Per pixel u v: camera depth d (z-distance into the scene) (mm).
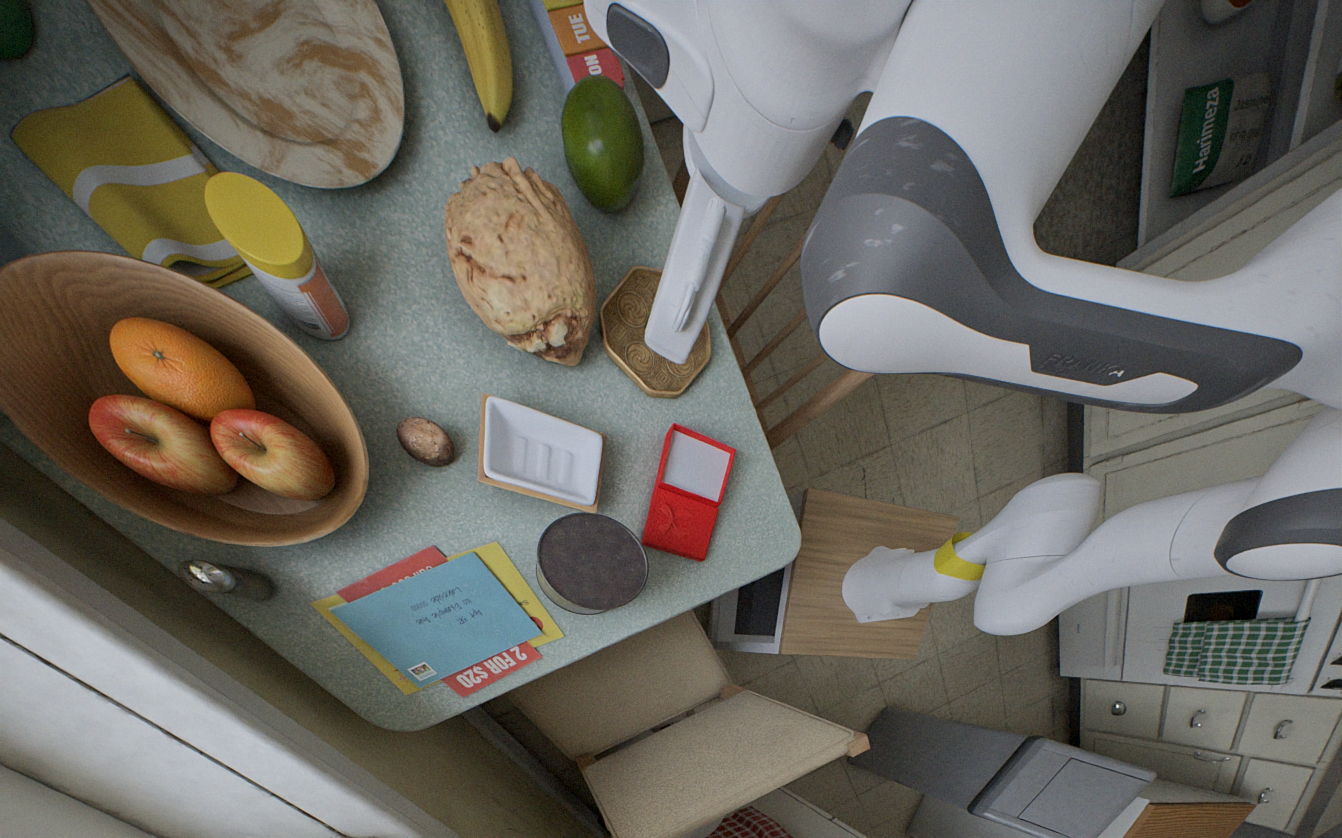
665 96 214
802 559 823
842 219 186
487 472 436
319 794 391
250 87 320
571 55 349
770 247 993
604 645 599
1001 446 1407
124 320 311
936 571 690
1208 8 923
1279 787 1606
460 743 920
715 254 271
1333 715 1351
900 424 1271
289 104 329
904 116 167
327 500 431
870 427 1248
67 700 308
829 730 649
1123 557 469
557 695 858
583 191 383
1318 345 203
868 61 188
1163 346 204
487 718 1255
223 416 343
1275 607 1258
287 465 365
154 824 361
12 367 311
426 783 649
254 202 295
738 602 1207
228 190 290
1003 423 1372
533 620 553
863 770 1910
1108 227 1205
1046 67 156
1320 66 849
